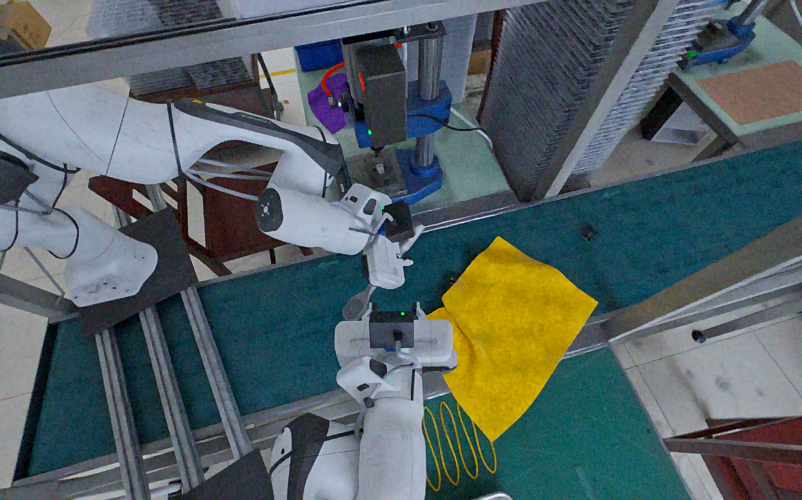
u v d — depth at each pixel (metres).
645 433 0.774
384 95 0.637
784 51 1.388
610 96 0.754
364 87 0.633
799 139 1.167
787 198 1.059
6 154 0.410
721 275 0.589
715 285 0.603
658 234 1.010
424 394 0.822
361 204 0.604
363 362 0.473
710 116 1.248
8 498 0.707
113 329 0.908
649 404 1.473
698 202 1.059
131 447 0.759
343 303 0.934
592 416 0.793
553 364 0.844
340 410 0.870
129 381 0.852
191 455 0.750
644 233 1.013
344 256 1.001
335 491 0.451
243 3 0.264
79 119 0.403
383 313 0.522
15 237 0.656
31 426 0.823
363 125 0.813
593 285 0.941
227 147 2.002
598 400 0.808
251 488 0.713
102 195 0.953
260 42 0.280
